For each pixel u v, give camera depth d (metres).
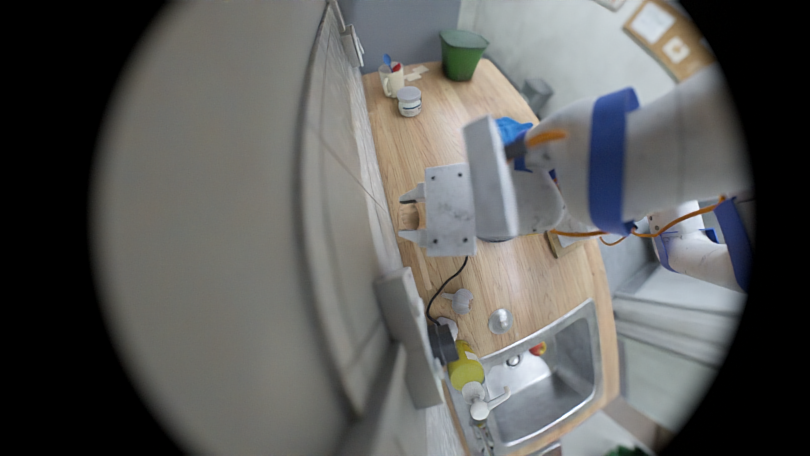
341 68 0.201
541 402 0.319
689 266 0.071
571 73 0.916
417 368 0.116
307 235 0.067
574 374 0.339
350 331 0.074
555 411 0.268
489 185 0.093
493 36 1.495
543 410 0.290
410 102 0.402
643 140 0.051
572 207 0.112
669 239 0.113
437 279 0.353
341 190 0.124
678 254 0.093
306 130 0.082
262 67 0.050
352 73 0.305
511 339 0.315
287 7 0.064
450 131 0.444
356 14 0.322
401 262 0.346
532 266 0.355
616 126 0.065
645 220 1.288
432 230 0.192
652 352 0.536
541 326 0.319
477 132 0.103
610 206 0.078
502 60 1.594
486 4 1.260
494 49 1.611
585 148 0.088
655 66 0.349
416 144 0.433
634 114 0.056
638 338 0.699
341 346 0.061
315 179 0.086
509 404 0.362
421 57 0.540
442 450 0.110
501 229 0.084
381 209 0.289
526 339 0.310
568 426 0.227
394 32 0.415
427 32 0.438
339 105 0.162
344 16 0.316
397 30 0.410
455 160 0.421
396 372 0.082
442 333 0.163
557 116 0.110
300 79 0.090
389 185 0.405
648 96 0.469
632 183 0.062
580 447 0.295
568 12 0.624
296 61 0.083
